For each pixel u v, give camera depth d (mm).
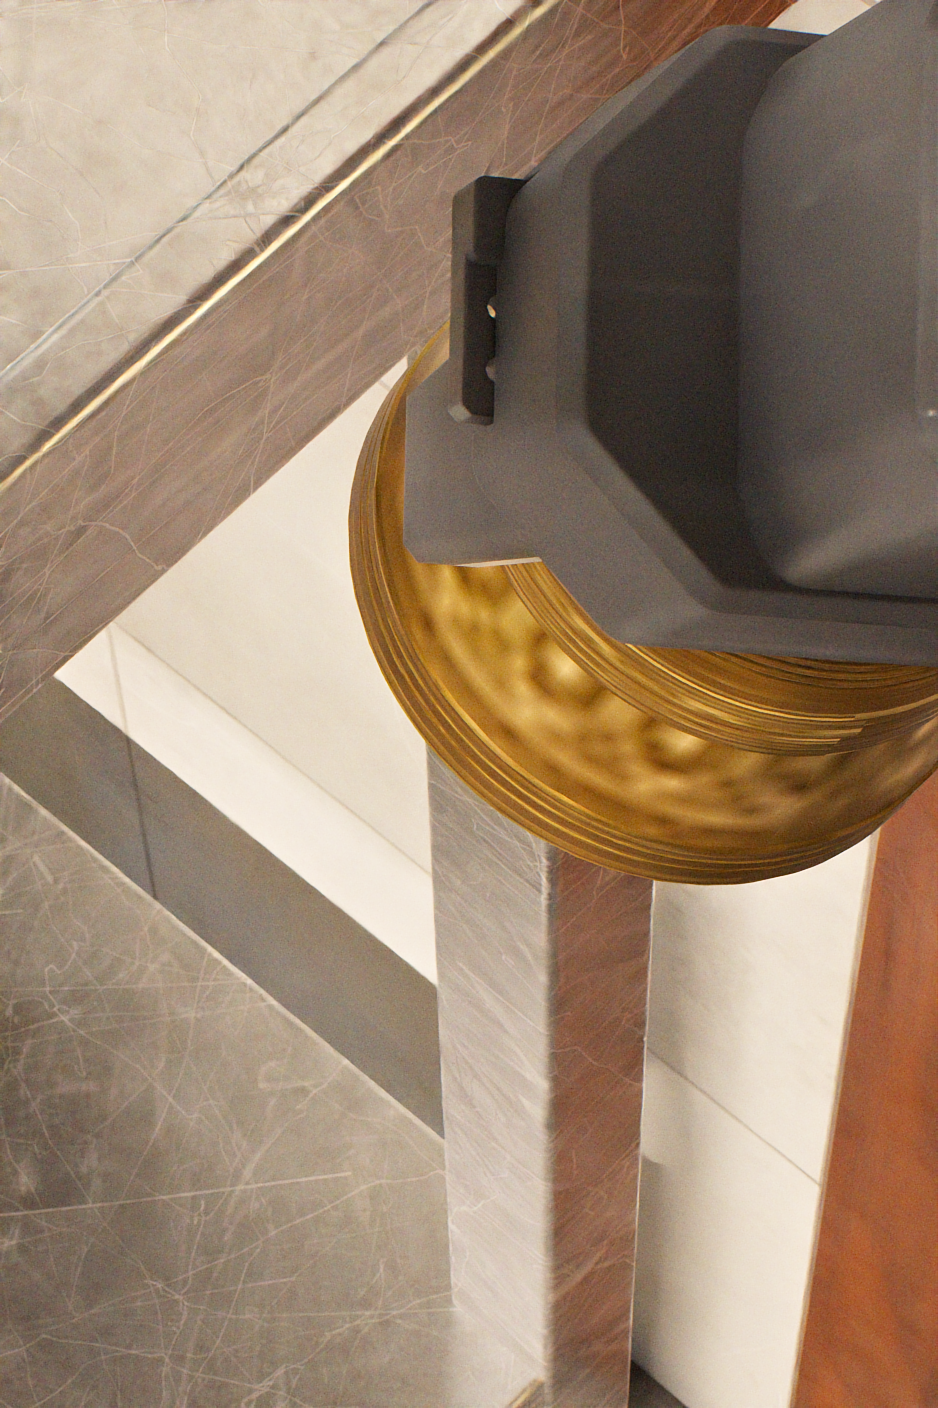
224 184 613
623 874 979
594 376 373
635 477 374
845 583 374
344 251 624
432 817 970
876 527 356
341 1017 1431
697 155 377
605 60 648
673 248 376
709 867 480
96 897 1306
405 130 616
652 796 469
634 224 375
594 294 374
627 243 375
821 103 362
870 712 455
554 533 390
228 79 631
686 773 465
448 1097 1103
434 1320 1230
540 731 468
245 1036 1279
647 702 457
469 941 1009
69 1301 1244
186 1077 1274
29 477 596
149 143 627
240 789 1344
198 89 631
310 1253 1244
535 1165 1089
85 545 621
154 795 1413
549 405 376
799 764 464
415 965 1338
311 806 1306
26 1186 1262
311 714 1250
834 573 370
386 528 478
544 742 469
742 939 1128
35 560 613
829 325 359
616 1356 1258
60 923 1303
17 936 1302
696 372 376
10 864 1314
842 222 357
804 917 1088
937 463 342
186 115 629
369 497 483
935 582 372
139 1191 1258
